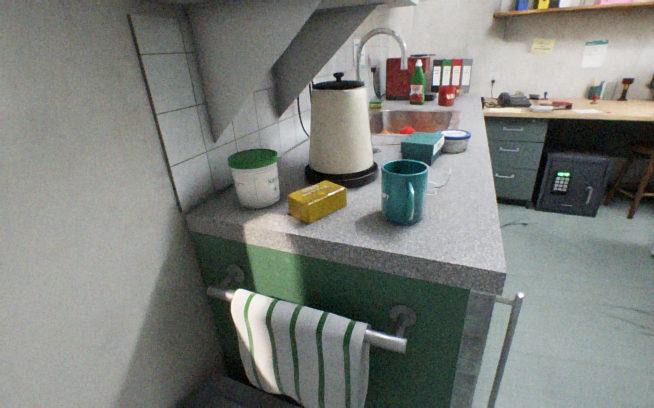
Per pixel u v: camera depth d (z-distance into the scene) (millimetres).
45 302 437
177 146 608
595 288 1611
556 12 2348
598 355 1270
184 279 673
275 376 599
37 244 420
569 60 2483
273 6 527
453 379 536
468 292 457
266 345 569
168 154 590
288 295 613
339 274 539
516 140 2239
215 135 689
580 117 2008
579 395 1131
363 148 702
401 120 1553
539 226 2178
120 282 538
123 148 516
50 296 442
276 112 918
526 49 2561
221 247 633
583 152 2228
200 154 665
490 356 1293
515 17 2505
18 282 406
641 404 1087
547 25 2448
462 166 799
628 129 2455
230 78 616
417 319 514
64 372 469
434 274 467
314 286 575
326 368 527
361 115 680
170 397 671
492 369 1241
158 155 580
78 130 451
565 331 1383
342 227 555
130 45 506
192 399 693
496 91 2764
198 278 712
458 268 448
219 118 666
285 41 543
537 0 2296
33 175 408
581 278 1684
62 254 450
